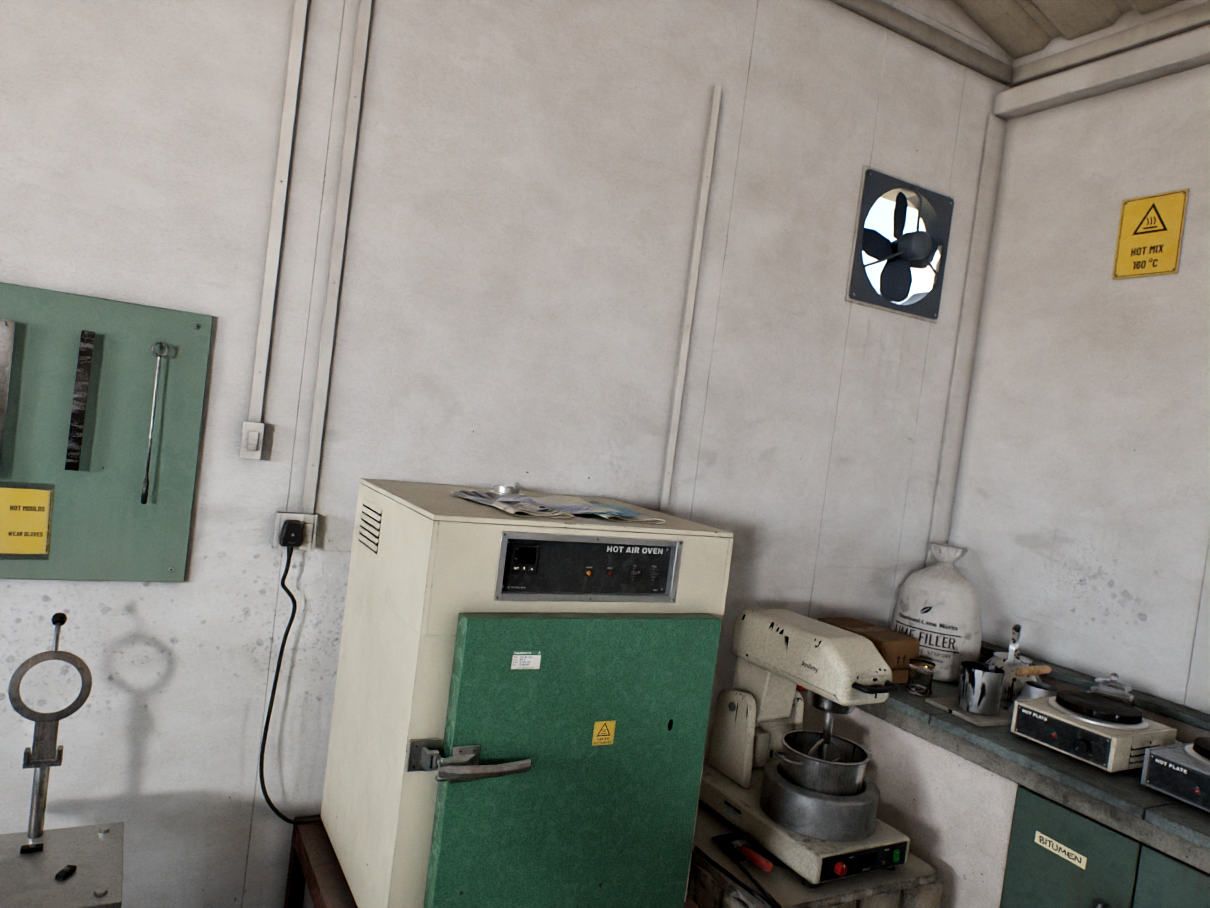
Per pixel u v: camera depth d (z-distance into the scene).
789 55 2.694
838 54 2.789
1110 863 1.966
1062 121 3.004
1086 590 2.777
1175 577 2.548
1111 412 2.760
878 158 2.916
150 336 1.894
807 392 2.859
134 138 1.860
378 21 2.083
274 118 1.991
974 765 2.313
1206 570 2.470
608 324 2.469
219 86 1.930
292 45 1.981
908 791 2.492
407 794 1.600
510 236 2.299
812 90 2.751
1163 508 2.595
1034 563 2.942
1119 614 2.679
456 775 1.545
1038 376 2.994
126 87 1.844
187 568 1.990
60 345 1.814
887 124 2.921
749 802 2.307
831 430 2.927
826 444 2.922
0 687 1.834
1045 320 2.991
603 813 1.753
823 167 2.803
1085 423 2.831
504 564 1.650
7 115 1.748
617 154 2.432
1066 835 2.060
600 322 2.456
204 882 2.073
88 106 1.814
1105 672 2.700
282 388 2.055
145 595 1.953
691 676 1.830
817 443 2.902
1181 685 2.507
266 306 2.006
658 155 2.498
